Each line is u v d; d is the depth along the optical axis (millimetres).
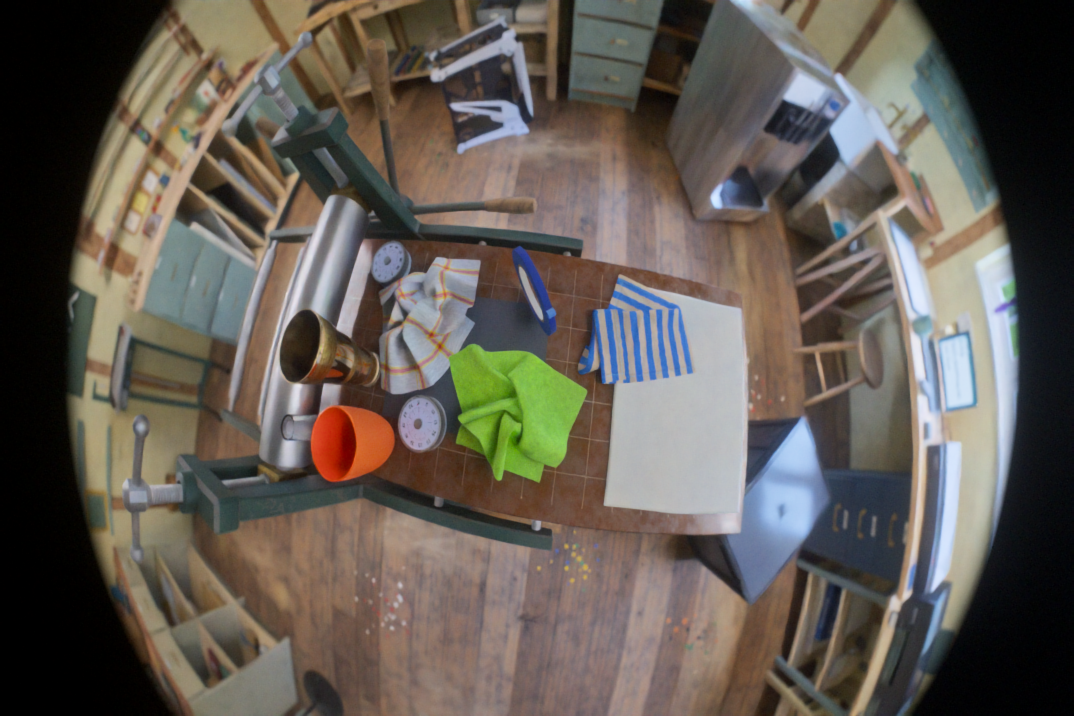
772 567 676
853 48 697
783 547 688
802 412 1187
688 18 1108
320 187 355
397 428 393
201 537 1029
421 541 1116
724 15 723
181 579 754
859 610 580
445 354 414
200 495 146
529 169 1542
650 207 1468
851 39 666
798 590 962
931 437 397
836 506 824
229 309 1169
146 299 536
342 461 308
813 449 756
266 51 888
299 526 1112
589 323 422
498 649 998
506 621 1031
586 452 381
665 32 1249
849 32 637
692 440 376
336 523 1125
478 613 1040
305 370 296
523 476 373
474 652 993
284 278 1452
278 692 698
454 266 446
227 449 1196
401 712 884
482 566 1091
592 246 1413
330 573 1062
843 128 809
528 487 373
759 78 702
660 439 378
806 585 962
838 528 790
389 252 433
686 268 1379
